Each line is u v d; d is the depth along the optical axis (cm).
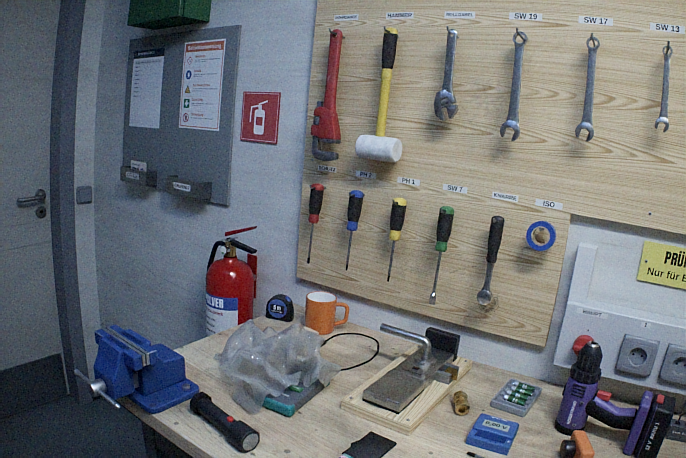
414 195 118.4
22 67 172.9
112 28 186.7
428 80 113.0
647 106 87.3
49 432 182.6
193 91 158.1
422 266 119.3
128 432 197.4
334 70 121.0
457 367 102.7
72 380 209.1
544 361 106.7
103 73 192.6
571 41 94.1
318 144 125.6
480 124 107.6
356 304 133.5
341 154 128.4
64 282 196.9
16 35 166.8
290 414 86.6
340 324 127.6
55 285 203.3
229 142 151.0
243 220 153.2
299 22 133.5
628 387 95.9
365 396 90.6
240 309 141.1
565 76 95.9
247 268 143.3
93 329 213.8
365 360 113.0
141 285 190.5
